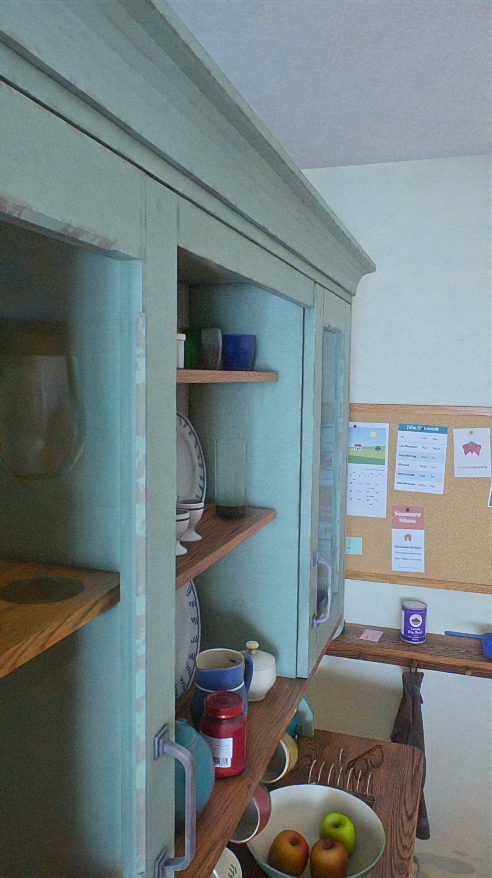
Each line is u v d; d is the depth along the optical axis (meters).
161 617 0.640
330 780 1.532
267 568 1.300
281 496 1.280
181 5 1.179
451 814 2.117
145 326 0.585
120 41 0.481
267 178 0.825
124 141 0.537
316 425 1.279
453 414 2.002
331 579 1.297
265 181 0.827
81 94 0.468
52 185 0.448
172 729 0.676
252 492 1.298
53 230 0.461
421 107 1.610
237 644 1.333
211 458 1.319
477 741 2.074
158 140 0.575
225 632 1.339
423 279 2.019
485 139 1.819
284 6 1.178
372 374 2.088
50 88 0.441
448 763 2.108
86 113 0.483
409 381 2.055
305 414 1.255
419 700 2.035
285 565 1.288
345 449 1.606
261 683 1.187
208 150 0.671
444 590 2.070
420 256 2.017
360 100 1.574
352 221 2.071
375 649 1.977
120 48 0.486
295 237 1.028
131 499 0.593
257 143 0.723
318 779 1.434
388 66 1.400
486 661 1.885
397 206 2.026
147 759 0.623
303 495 1.268
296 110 1.639
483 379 1.988
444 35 1.270
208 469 1.323
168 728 0.666
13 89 0.406
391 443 2.071
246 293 1.271
